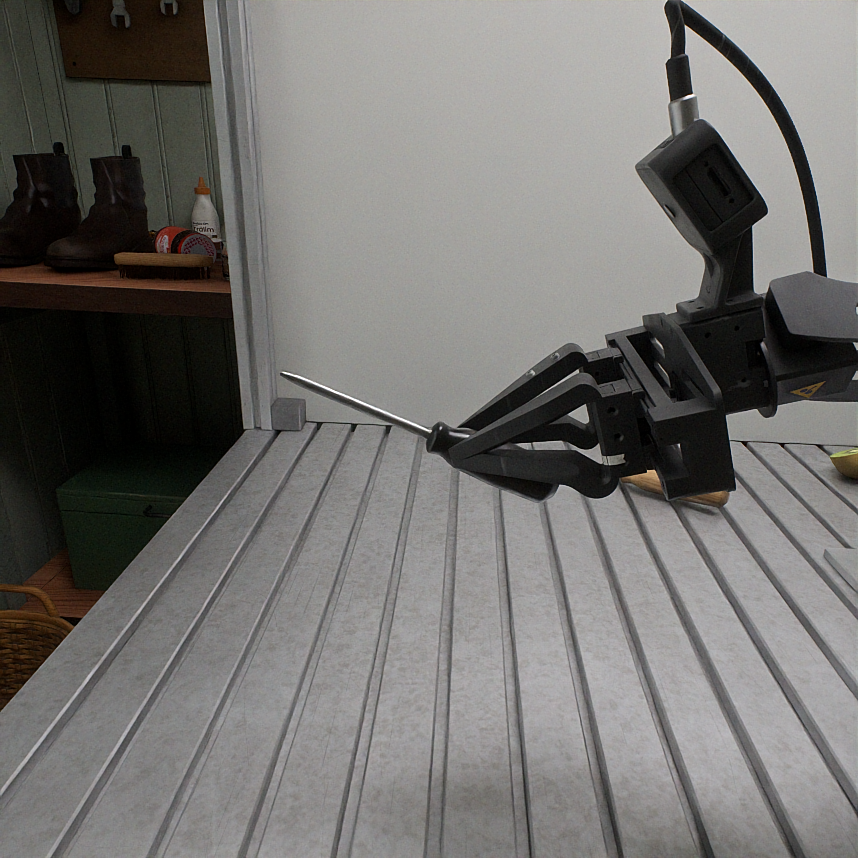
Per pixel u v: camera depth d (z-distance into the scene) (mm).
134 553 1397
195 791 394
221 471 793
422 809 386
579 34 756
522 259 850
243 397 900
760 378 295
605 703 465
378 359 910
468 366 906
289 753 420
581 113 785
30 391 1521
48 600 1165
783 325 290
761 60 756
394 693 468
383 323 891
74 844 365
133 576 591
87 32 1441
